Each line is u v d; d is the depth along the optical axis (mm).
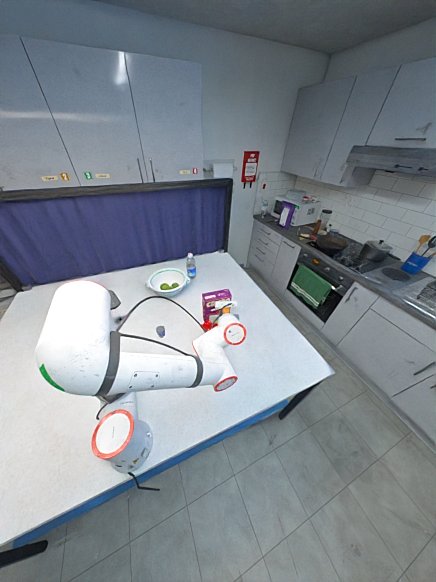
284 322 1127
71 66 1035
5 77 975
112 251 1413
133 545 998
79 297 381
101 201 1184
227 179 1355
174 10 1183
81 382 298
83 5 1110
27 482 597
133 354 382
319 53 1713
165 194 1315
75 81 1071
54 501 567
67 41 1163
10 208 1045
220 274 1500
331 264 1615
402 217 1557
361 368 1613
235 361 928
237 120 1781
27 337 1012
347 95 1456
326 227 2201
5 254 1172
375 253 1581
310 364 923
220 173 1901
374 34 1403
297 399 1164
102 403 603
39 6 1059
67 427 709
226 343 616
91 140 1245
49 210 1116
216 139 1808
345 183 1621
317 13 1179
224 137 1825
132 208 1289
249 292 1336
